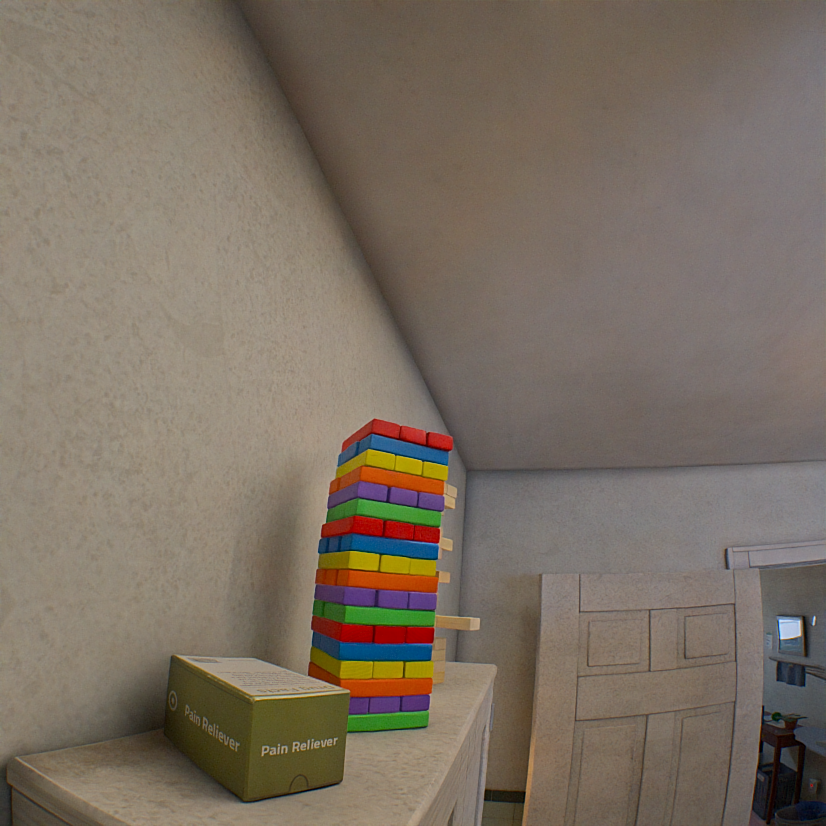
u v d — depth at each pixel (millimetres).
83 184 187
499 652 1331
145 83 210
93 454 208
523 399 1053
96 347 210
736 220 488
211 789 149
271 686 190
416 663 314
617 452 1368
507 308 731
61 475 187
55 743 145
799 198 428
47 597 168
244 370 352
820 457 1321
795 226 472
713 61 298
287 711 175
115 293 221
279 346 406
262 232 371
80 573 190
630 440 1263
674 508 1423
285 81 368
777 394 921
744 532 1326
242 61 305
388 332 745
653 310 695
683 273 601
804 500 1315
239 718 165
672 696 1033
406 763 218
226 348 328
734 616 1147
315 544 462
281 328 409
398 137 438
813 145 352
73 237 187
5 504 154
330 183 504
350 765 208
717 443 1246
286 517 408
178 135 252
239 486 340
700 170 428
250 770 151
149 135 226
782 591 2854
